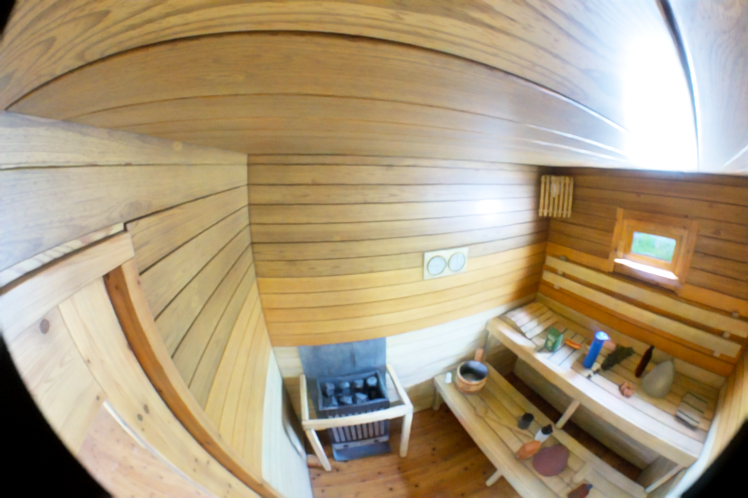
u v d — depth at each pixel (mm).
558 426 725
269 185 1023
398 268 1270
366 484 708
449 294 1403
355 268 1190
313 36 89
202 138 380
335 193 1131
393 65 124
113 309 167
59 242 69
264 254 1031
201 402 265
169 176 358
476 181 1397
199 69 99
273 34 83
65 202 87
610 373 705
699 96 60
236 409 405
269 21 71
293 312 1091
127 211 219
